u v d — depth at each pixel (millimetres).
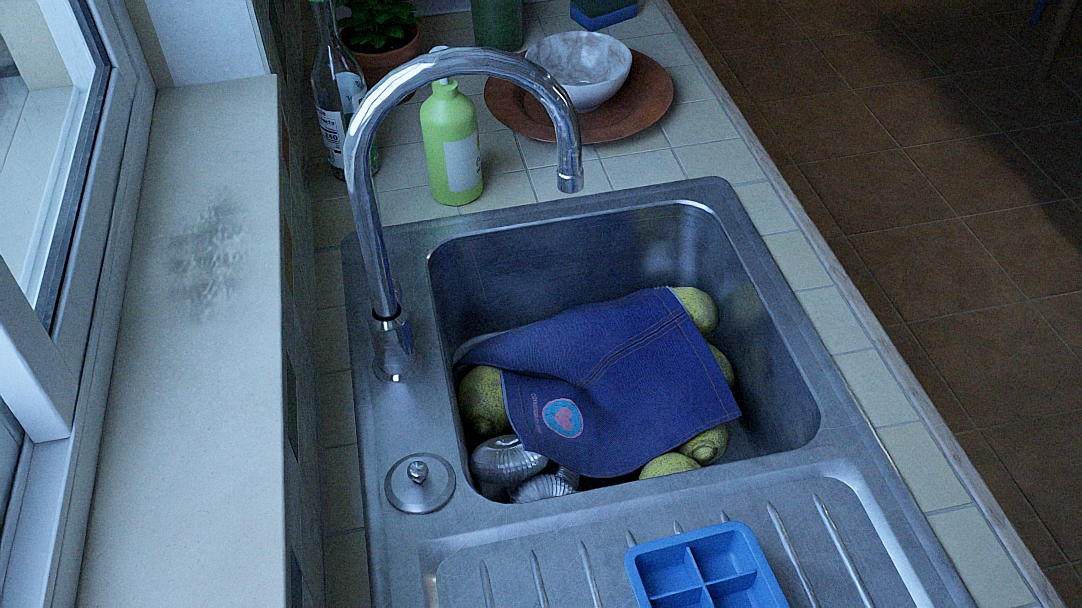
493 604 795
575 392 1097
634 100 1324
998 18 3287
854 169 2693
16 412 622
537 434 1028
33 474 634
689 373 1096
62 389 646
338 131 1158
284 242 918
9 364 592
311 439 871
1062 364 2146
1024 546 815
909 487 862
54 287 687
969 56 3112
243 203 886
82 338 702
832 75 3055
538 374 1108
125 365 742
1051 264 2384
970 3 3370
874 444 892
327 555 827
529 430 1031
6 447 623
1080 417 2037
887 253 2433
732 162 1226
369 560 822
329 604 793
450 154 1117
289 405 777
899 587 796
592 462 1041
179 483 660
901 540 820
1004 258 2406
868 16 3326
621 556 825
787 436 1015
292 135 1157
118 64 922
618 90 1279
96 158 811
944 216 2532
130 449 683
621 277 1233
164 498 651
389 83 746
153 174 924
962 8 3346
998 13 3315
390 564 819
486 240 1148
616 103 1323
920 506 847
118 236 814
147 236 856
